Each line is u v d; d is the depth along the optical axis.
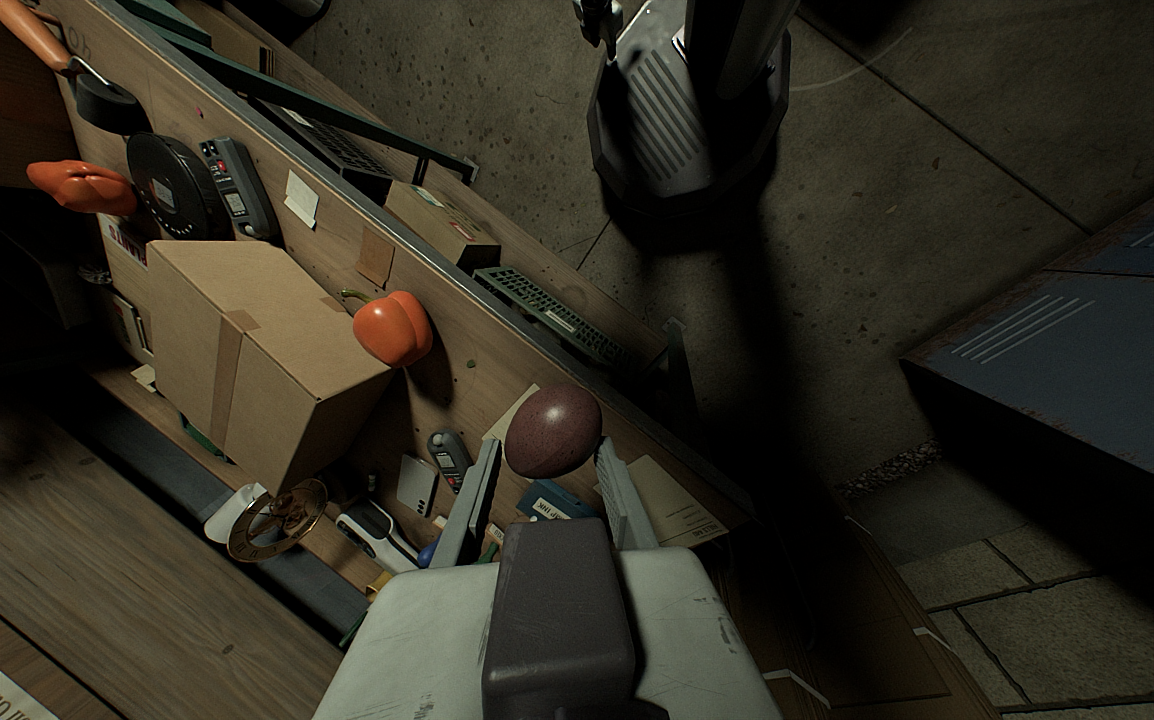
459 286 0.325
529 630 0.057
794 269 0.961
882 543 1.022
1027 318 0.724
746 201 0.932
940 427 1.003
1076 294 0.676
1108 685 0.587
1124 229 0.681
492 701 0.050
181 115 0.351
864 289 0.925
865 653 0.611
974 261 0.826
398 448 0.476
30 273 0.614
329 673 0.540
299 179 0.332
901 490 1.077
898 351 0.959
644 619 0.077
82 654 0.432
